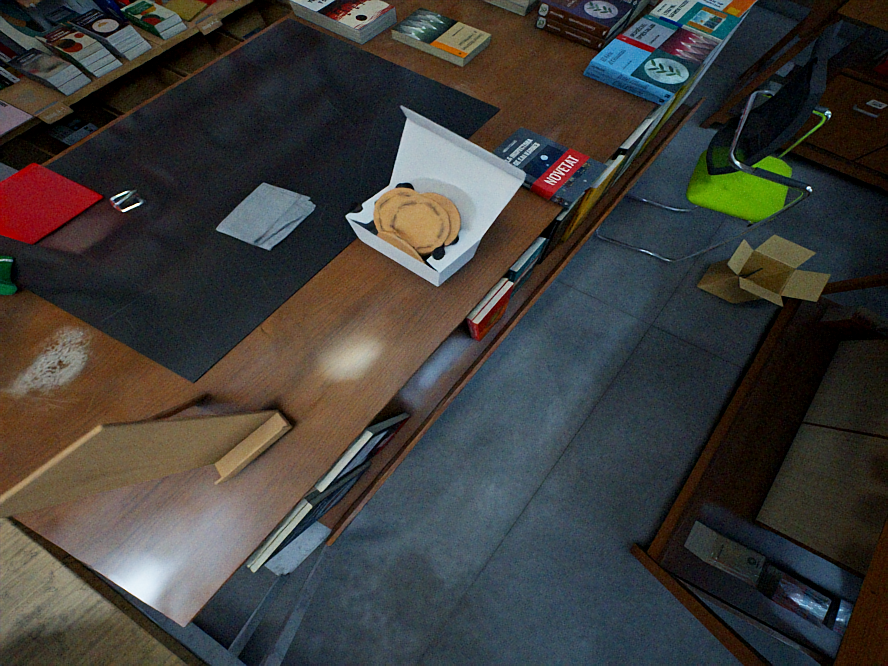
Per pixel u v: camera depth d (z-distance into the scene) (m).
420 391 0.618
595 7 0.559
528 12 0.606
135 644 0.434
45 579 0.450
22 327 0.392
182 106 0.497
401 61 0.553
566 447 1.201
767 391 1.178
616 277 1.419
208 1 1.148
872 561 0.594
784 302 1.426
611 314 1.366
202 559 0.334
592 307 1.371
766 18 1.996
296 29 0.558
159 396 0.377
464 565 1.075
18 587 0.446
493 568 1.077
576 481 1.169
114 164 0.461
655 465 1.199
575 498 1.152
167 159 0.468
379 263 0.441
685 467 1.202
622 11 0.559
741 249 1.238
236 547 0.338
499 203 0.328
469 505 1.128
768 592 0.917
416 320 0.420
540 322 1.339
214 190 0.457
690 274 1.442
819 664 1.047
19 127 0.963
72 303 0.400
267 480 0.358
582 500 1.152
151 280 0.414
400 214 0.340
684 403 1.272
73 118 1.204
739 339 1.364
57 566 0.455
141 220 0.438
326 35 0.558
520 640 1.024
